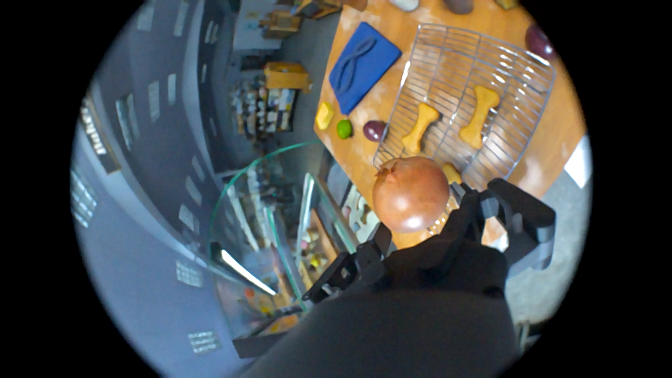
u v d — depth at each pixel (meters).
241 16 2.778
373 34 0.263
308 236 0.533
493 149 0.142
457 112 0.187
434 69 0.193
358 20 0.296
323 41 2.038
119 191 0.675
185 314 1.271
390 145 0.350
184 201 3.293
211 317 2.029
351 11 0.299
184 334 0.840
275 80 2.631
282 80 2.699
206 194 5.219
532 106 0.057
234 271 0.363
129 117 0.882
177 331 0.745
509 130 0.108
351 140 0.485
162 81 1.650
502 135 0.122
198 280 2.525
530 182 0.085
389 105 0.323
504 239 0.510
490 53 0.082
